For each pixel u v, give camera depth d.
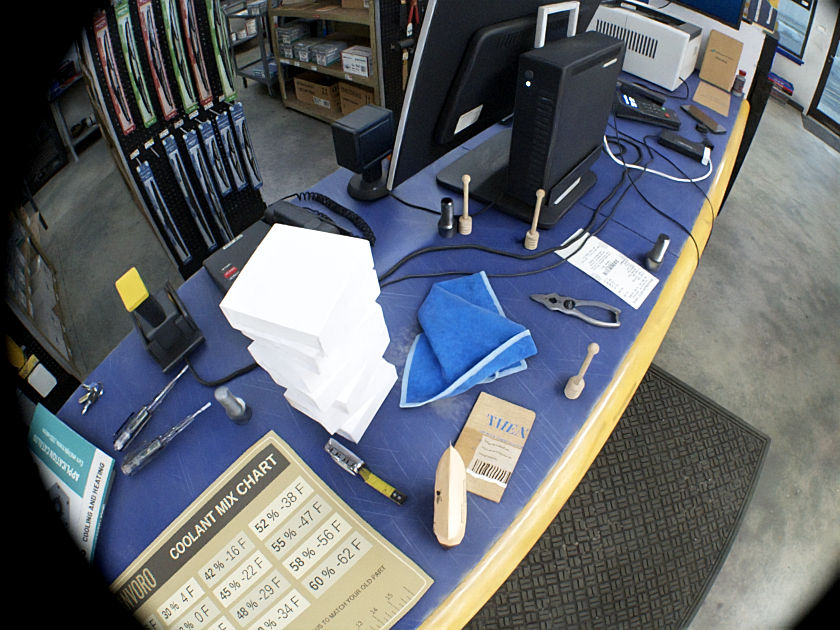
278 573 0.359
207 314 0.576
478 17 0.442
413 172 0.646
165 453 0.430
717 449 1.440
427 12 0.379
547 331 0.584
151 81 1.181
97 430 0.425
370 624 0.334
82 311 1.716
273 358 0.394
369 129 0.644
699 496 1.324
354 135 0.622
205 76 1.331
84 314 1.705
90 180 2.584
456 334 0.559
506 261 0.662
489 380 0.531
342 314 0.338
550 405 0.515
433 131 0.595
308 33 2.536
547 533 1.269
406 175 0.634
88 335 1.623
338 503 0.424
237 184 1.745
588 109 0.614
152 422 0.454
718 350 1.750
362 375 0.431
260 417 0.483
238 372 0.515
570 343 0.573
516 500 0.439
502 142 0.847
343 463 0.412
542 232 0.705
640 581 1.133
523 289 0.629
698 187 0.810
